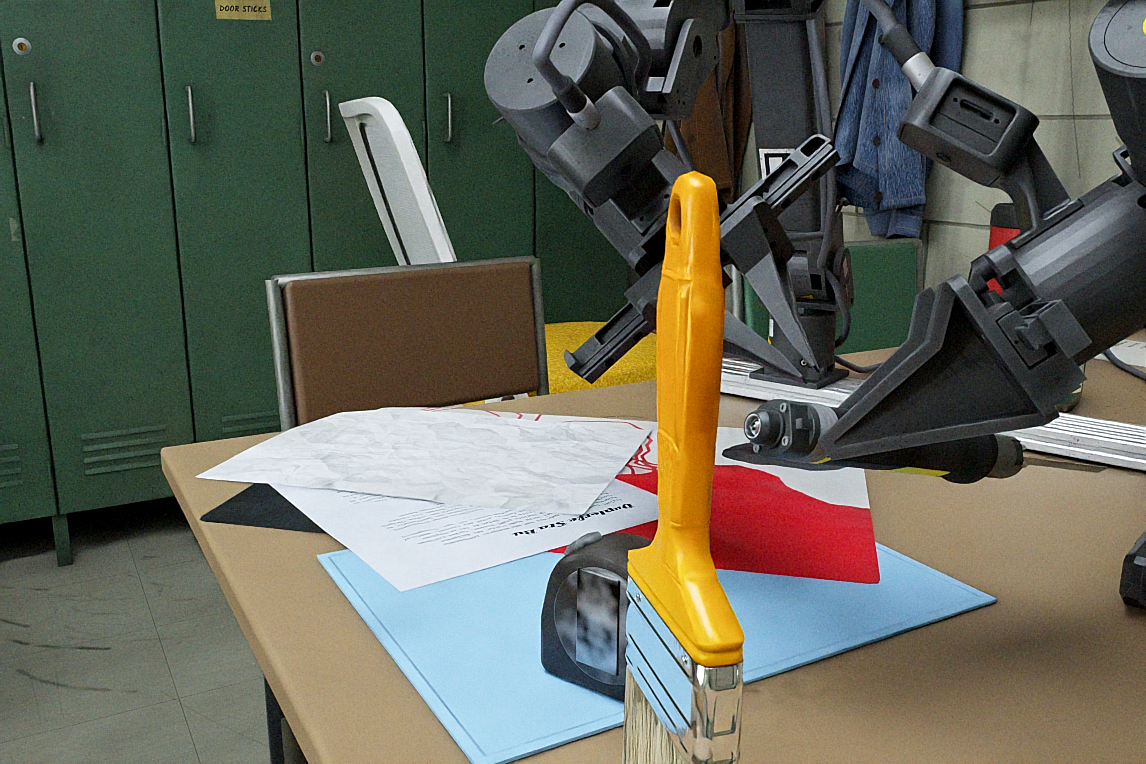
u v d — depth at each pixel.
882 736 0.425
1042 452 0.805
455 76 2.524
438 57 2.492
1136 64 0.340
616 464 0.762
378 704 0.447
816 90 0.767
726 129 2.438
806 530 0.636
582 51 0.484
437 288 1.414
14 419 2.195
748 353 0.501
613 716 0.434
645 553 0.347
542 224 2.733
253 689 1.823
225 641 1.993
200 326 2.348
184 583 2.246
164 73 2.198
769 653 0.487
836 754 0.413
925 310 0.463
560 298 2.810
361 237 2.493
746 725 0.432
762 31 0.780
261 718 1.733
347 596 0.546
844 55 1.976
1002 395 0.374
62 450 2.257
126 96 2.170
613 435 0.838
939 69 0.397
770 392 0.943
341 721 0.434
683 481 0.315
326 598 0.547
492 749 0.410
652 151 0.476
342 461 0.763
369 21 2.391
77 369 2.237
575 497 0.689
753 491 0.705
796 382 0.915
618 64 0.546
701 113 2.396
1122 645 0.502
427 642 0.496
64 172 2.143
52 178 2.134
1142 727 0.433
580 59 0.483
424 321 1.405
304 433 0.839
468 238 2.635
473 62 2.540
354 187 2.458
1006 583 0.570
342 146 2.422
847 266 0.894
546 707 0.441
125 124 2.181
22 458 2.220
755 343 0.475
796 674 0.473
